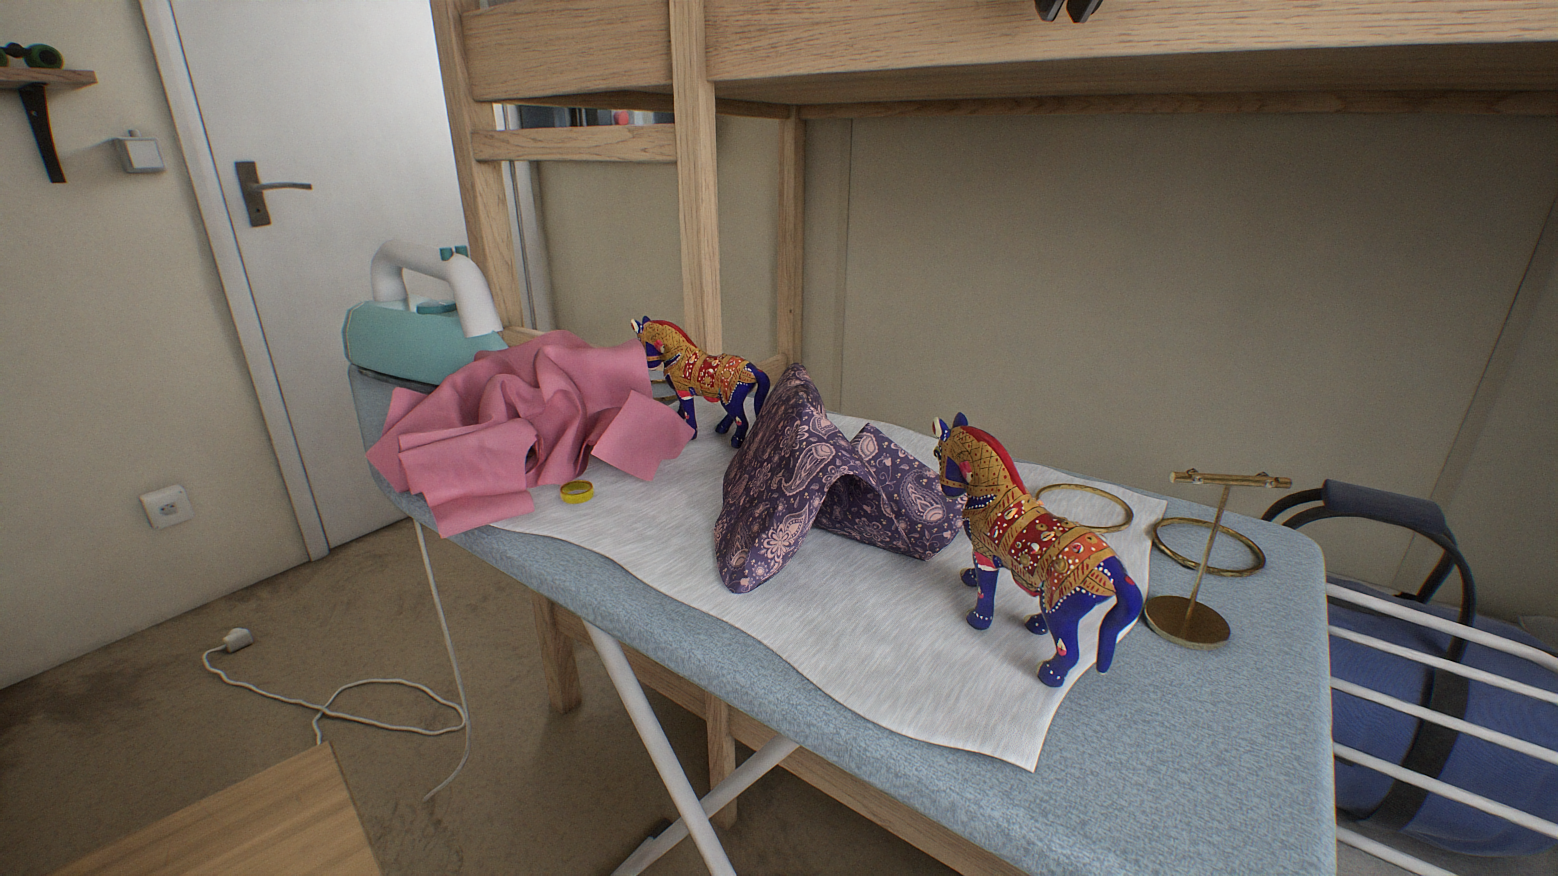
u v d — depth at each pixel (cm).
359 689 146.6
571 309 235.6
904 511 43.8
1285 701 30.6
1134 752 28.1
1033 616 34.8
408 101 185.0
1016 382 150.1
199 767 126.8
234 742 132.5
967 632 35.2
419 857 111.3
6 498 138.1
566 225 222.6
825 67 62.5
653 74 74.5
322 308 180.4
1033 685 31.6
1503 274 98.6
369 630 164.9
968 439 34.3
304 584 182.2
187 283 155.1
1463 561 62.2
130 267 146.1
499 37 87.2
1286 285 115.4
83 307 141.3
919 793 27.8
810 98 134.2
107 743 131.3
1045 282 139.4
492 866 110.2
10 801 118.3
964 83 101.9
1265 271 116.6
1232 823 25.0
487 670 152.7
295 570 188.3
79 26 130.1
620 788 124.5
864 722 29.7
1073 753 28.1
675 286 202.3
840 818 119.0
